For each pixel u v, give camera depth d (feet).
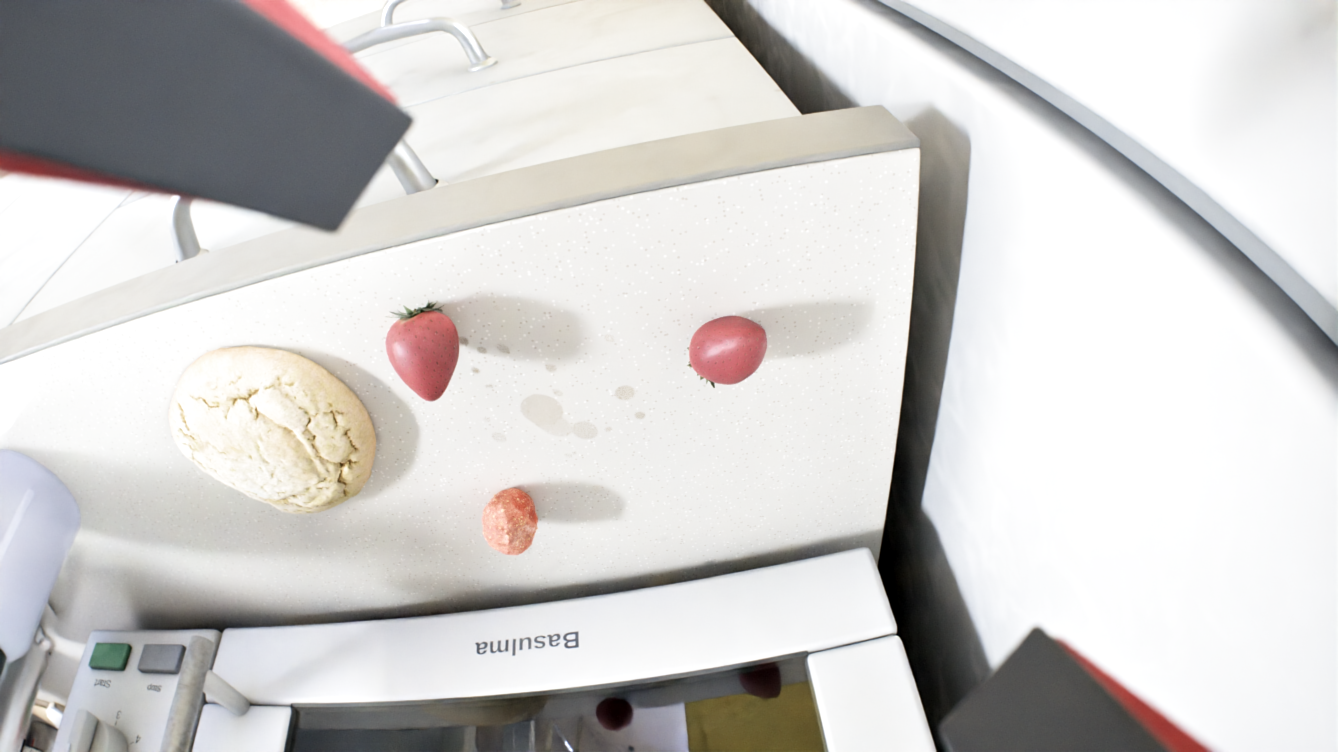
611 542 0.992
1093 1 0.402
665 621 0.938
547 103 1.135
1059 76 0.479
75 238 1.285
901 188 0.657
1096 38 0.414
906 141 0.627
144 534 0.936
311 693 0.920
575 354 0.763
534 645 0.942
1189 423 0.397
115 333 0.689
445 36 1.827
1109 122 0.435
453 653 0.949
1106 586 0.529
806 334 0.769
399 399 0.787
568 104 1.109
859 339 0.780
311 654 0.975
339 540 0.956
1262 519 0.321
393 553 0.982
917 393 1.017
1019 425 0.686
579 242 0.674
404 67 1.620
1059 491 0.611
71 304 0.756
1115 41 0.393
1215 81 0.305
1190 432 0.397
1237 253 0.362
